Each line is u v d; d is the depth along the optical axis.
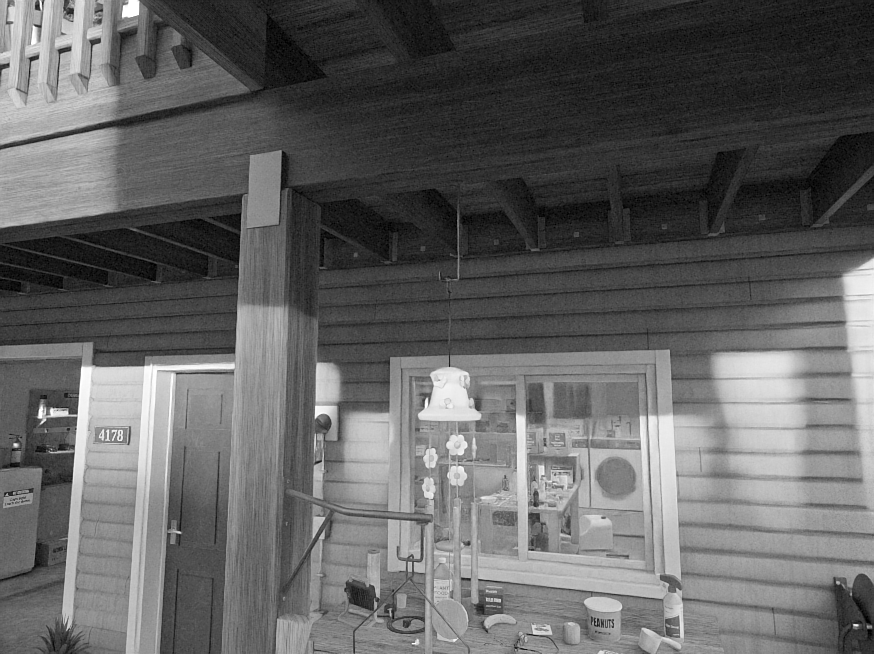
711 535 2.501
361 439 3.127
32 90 1.615
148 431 3.593
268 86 1.418
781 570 2.401
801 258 2.509
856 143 1.935
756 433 2.490
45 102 1.591
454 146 1.187
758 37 1.015
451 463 8.599
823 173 2.274
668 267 2.687
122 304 3.798
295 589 1.255
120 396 3.706
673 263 2.693
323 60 1.631
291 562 1.245
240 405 1.274
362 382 3.157
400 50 1.217
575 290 2.835
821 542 2.366
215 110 1.413
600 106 1.095
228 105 1.401
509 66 1.167
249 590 1.213
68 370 7.000
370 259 3.155
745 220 2.551
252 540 1.224
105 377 3.771
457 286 3.024
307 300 1.346
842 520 2.351
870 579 2.078
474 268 3.004
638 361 2.675
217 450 3.614
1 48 1.669
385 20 1.121
